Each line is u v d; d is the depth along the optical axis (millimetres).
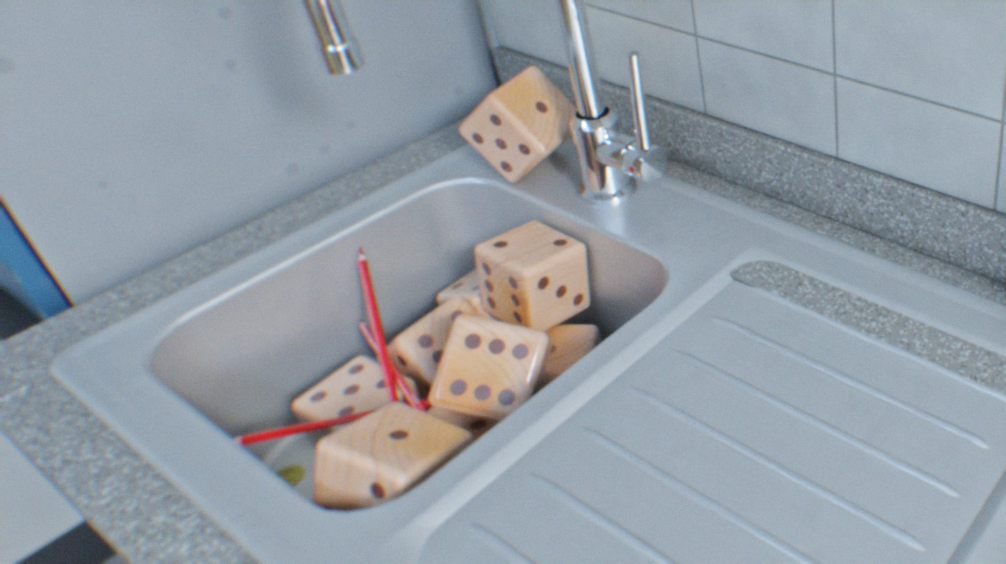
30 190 679
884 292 708
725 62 784
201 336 706
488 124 807
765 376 642
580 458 582
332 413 716
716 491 560
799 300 705
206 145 773
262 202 828
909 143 713
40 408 618
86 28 678
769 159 802
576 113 798
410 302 854
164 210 761
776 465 573
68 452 586
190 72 746
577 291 807
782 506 550
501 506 552
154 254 765
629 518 544
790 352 658
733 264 741
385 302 833
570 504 551
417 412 641
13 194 671
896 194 736
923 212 729
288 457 770
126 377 639
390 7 875
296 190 851
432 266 865
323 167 867
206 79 757
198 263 753
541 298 772
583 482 567
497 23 949
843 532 534
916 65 671
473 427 700
